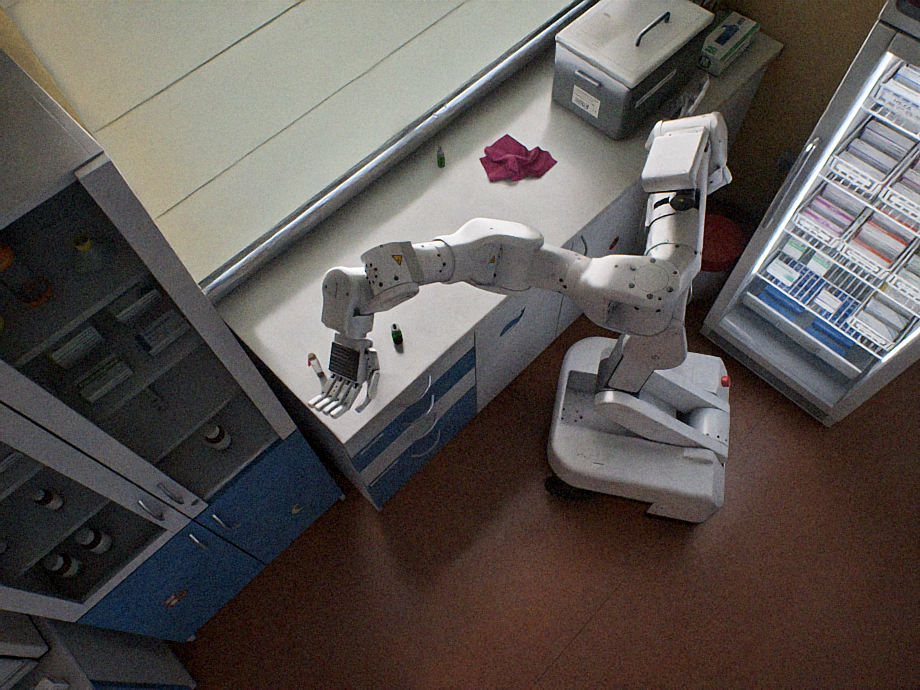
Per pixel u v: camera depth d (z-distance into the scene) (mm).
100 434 1311
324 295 1255
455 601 2431
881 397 2715
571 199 2133
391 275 1194
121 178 986
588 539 2510
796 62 2452
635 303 1259
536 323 2443
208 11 1406
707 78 2272
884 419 2674
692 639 2348
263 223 1932
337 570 2493
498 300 1980
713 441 2253
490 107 2318
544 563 2478
